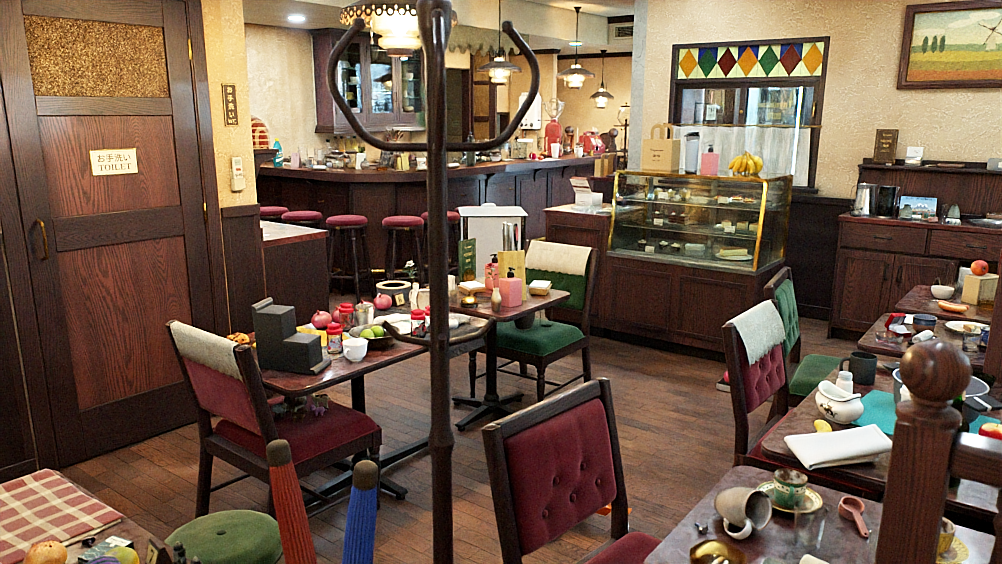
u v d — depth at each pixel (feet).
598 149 28.717
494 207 16.803
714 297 14.872
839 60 17.004
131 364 11.149
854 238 16.017
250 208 12.268
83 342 10.542
